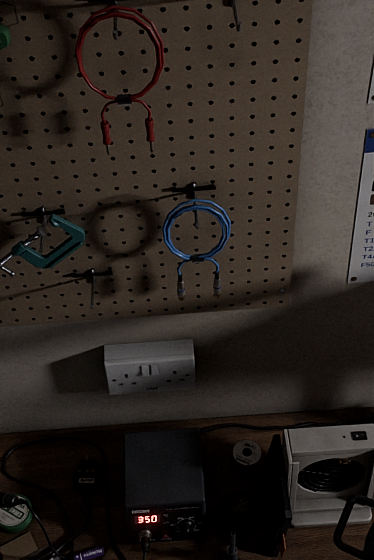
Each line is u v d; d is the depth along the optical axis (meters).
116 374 1.473
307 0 1.002
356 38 1.069
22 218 1.222
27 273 1.305
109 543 1.506
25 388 1.557
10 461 1.613
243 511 1.484
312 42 1.069
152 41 0.976
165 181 1.187
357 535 1.498
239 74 1.068
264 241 1.284
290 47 1.045
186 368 1.472
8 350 1.474
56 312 1.374
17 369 1.515
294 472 1.407
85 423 1.650
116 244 1.271
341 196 1.258
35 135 1.118
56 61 1.041
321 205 1.269
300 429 1.424
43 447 1.629
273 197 1.220
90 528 1.524
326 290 1.408
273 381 1.585
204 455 1.604
